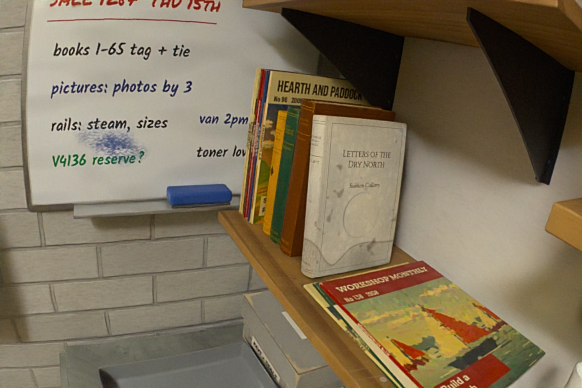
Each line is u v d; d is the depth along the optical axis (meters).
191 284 0.873
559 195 0.413
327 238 0.554
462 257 0.572
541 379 0.422
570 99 0.382
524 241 0.467
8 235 0.624
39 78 0.541
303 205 0.588
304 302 0.510
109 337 0.824
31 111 0.556
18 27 0.494
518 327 0.470
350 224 0.568
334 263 0.572
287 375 0.669
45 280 0.697
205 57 0.670
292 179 0.584
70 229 0.688
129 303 0.815
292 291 0.531
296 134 0.579
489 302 0.522
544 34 0.253
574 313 0.387
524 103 0.344
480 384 0.355
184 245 0.825
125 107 0.640
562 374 0.390
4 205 0.600
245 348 0.794
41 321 0.723
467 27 0.360
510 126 0.477
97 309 0.782
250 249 0.624
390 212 0.603
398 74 0.673
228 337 0.866
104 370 0.645
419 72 0.626
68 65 0.559
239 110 0.745
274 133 0.658
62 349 0.774
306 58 0.762
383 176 0.577
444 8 0.298
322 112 0.537
